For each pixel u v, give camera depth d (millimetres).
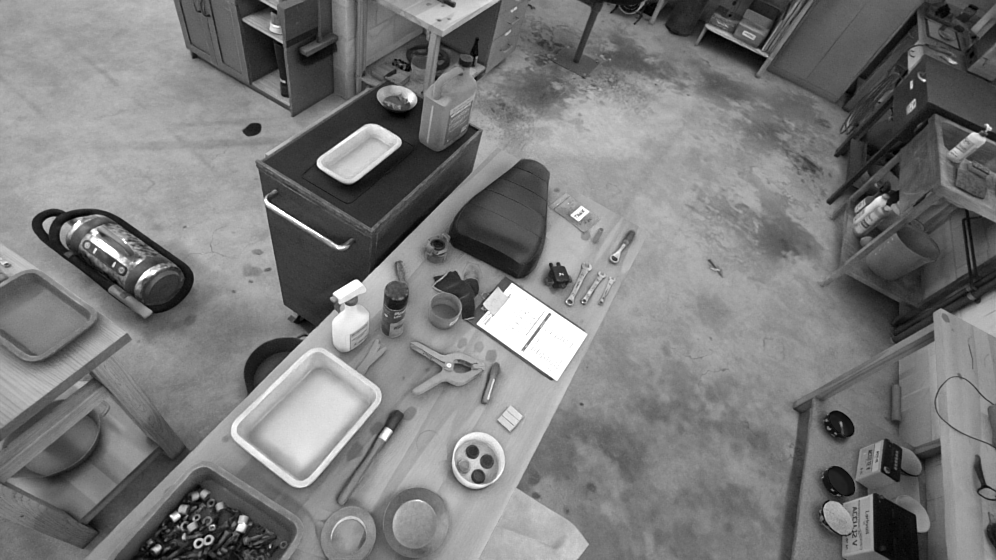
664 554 2108
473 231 1651
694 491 2298
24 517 1381
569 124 3765
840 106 4933
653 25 5085
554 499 2142
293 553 1118
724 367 2750
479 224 1667
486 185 1947
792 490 2408
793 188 3916
